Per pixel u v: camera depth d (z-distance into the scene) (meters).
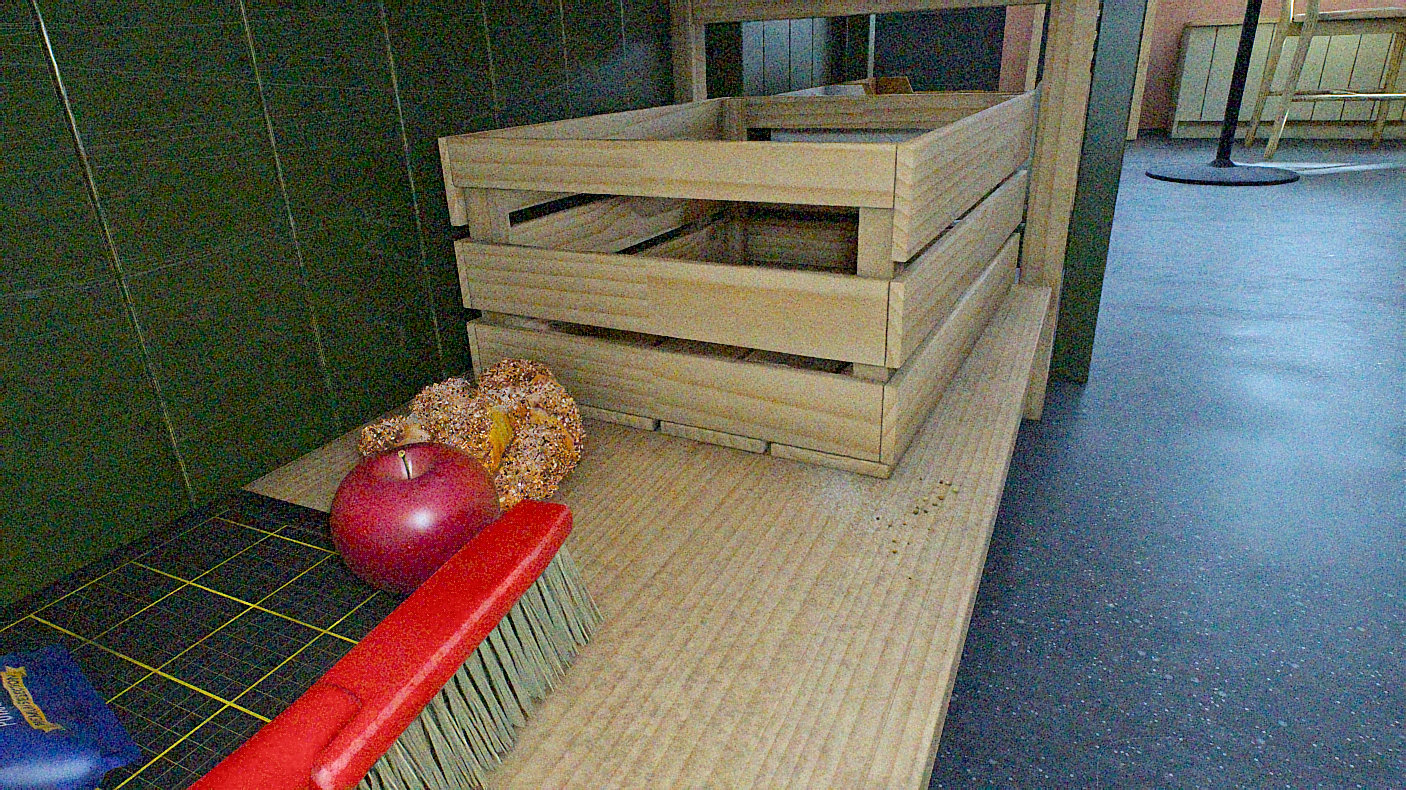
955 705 0.541
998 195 0.694
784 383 0.512
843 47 1.633
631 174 0.511
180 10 0.455
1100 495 0.780
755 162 0.468
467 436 0.465
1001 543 0.713
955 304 0.623
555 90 0.772
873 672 0.348
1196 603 0.627
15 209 0.398
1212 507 0.753
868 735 0.316
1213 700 0.536
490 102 0.693
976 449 0.534
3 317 0.399
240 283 0.509
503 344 0.619
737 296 0.506
